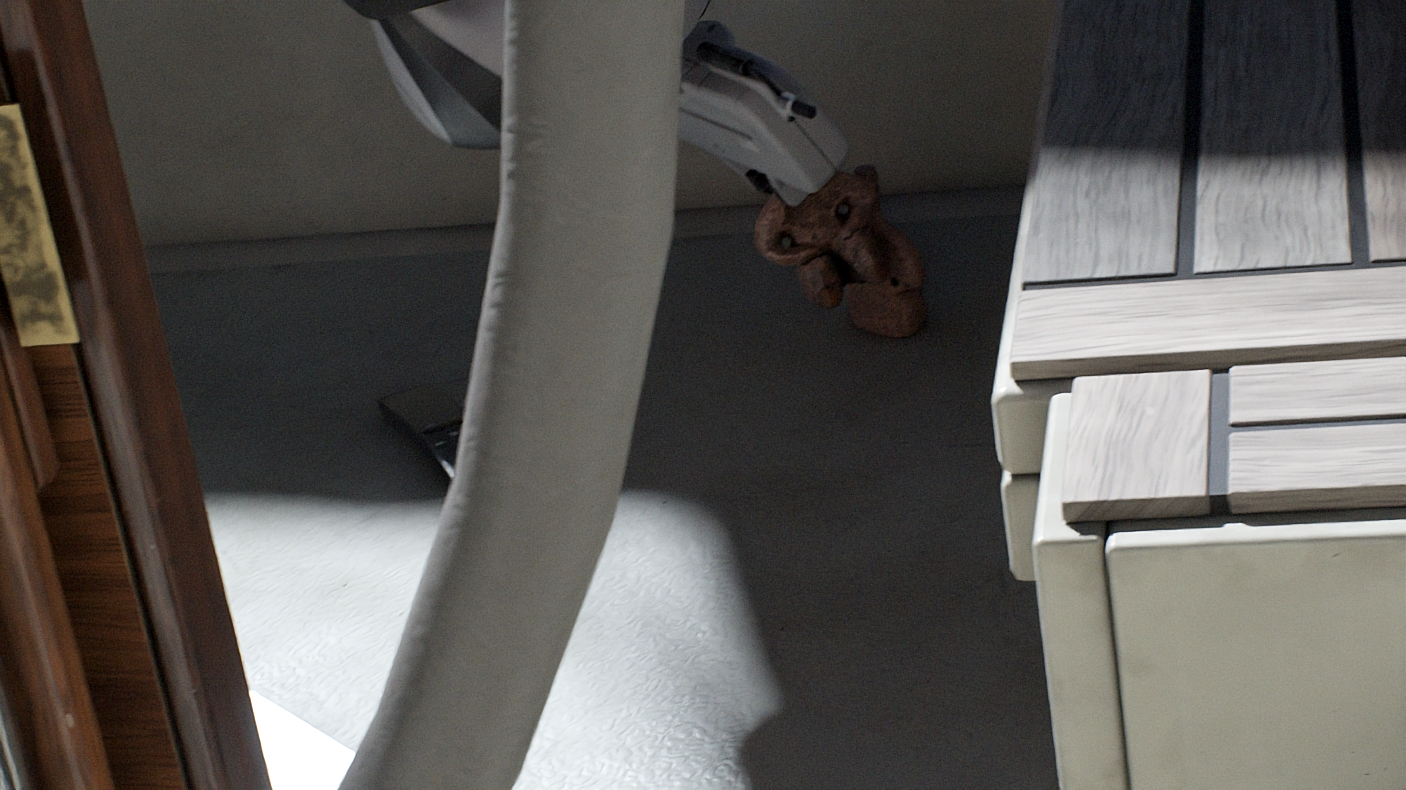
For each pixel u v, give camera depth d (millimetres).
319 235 2222
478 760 574
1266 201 1034
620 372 538
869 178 1901
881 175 2143
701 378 1933
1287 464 876
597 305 528
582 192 518
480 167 2183
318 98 2177
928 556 1702
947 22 2086
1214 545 861
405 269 2145
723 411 1889
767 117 1736
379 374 2002
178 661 1004
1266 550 859
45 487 961
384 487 1863
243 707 1043
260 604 1758
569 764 1569
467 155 2180
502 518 549
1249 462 880
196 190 2223
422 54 1610
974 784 1505
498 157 2178
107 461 977
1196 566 864
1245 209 1031
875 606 1663
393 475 1875
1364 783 888
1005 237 2056
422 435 1869
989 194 2124
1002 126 2114
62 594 967
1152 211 1039
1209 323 961
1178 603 870
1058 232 1035
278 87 2178
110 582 995
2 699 952
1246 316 962
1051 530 878
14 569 949
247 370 2035
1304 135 1078
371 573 1772
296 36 2158
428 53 1610
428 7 1605
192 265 2206
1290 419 900
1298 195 1035
